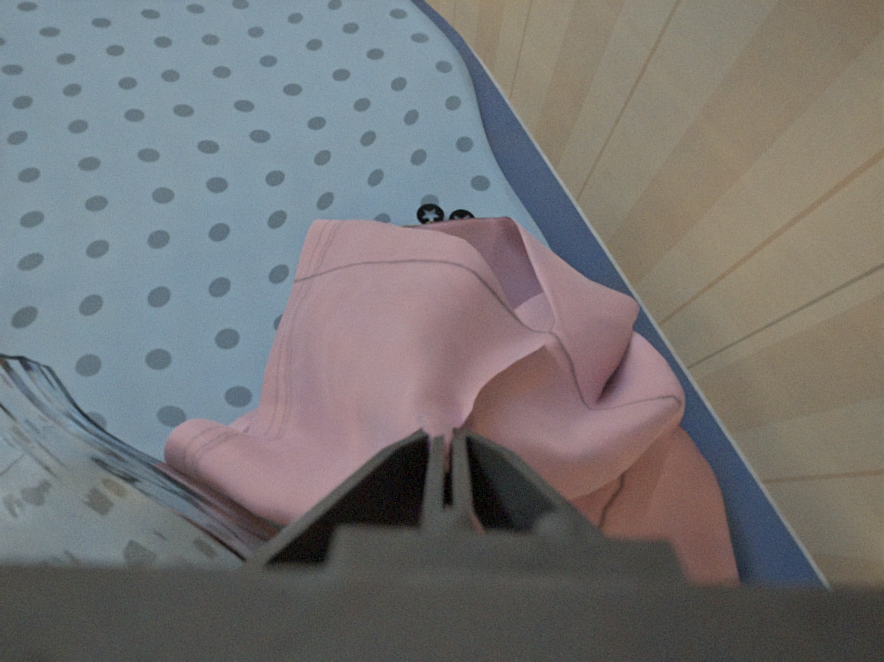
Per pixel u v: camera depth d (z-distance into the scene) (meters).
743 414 0.252
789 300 0.201
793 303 0.200
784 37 0.164
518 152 0.261
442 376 0.114
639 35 0.222
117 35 0.276
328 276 0.195
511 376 0.125
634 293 0.231
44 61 0.265
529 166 0.257
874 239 0.162
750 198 0.200
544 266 0.187
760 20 0.170
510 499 0.080
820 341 0.195
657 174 0.245
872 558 0.211
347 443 0.140
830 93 0.158
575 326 0.165
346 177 0.246
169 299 0.214
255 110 0.260
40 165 0.238
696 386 0.214
